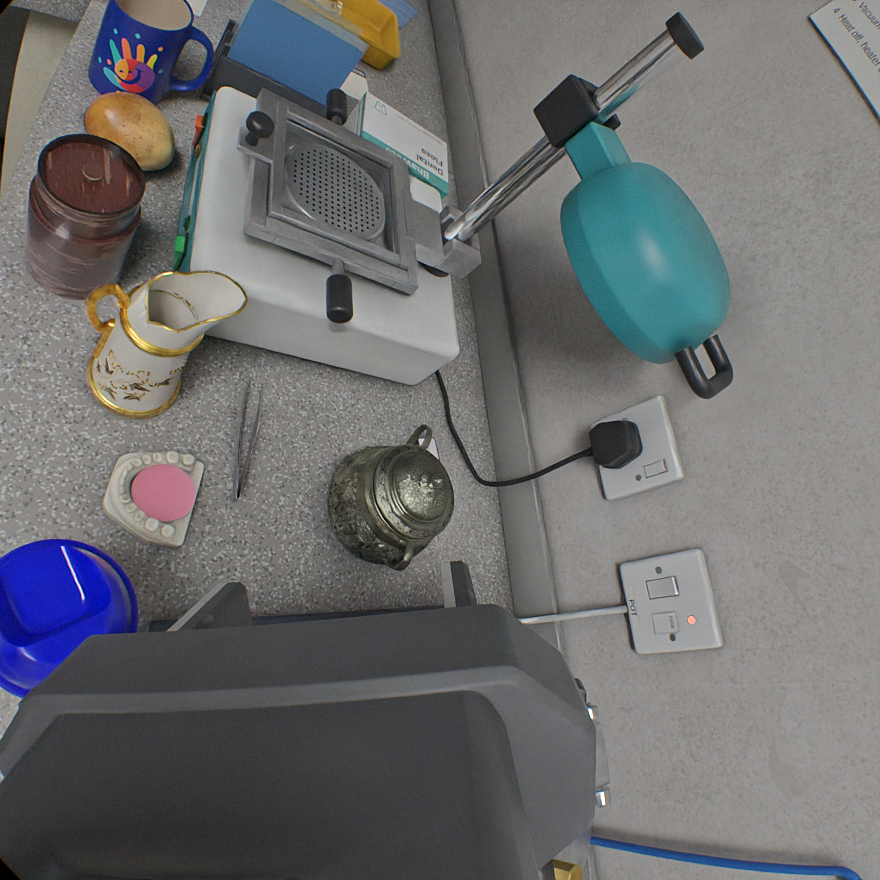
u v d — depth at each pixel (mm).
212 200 415
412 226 505
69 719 84
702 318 380
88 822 63
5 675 202
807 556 399
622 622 516
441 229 554
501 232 746
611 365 571
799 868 341
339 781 71
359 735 80
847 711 356
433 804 66
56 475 364
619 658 513
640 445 516
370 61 783
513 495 637
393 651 98
